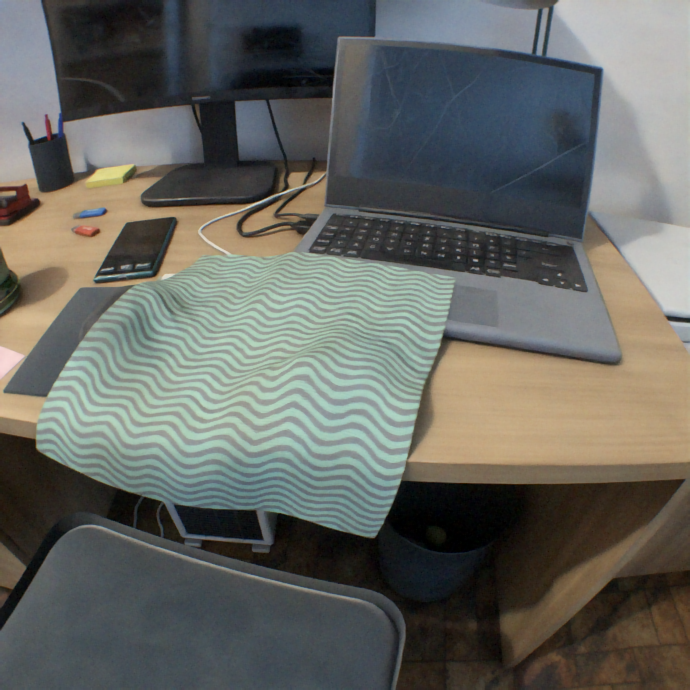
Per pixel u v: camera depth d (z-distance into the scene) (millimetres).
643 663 767
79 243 584
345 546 1036
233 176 724
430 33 685
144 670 382
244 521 958
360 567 994
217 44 576
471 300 442
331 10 548
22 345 412
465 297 446
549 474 321
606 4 610
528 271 489
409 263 493
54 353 398
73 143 836
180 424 337
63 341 412
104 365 362
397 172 577
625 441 327
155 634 414
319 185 723
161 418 340
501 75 505
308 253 506
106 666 379
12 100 771
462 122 537
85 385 350
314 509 353
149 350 388
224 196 656
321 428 324
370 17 552
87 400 344
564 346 394
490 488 906
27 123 804
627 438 329
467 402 362
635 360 401
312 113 793
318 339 382
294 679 390
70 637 398
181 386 367
